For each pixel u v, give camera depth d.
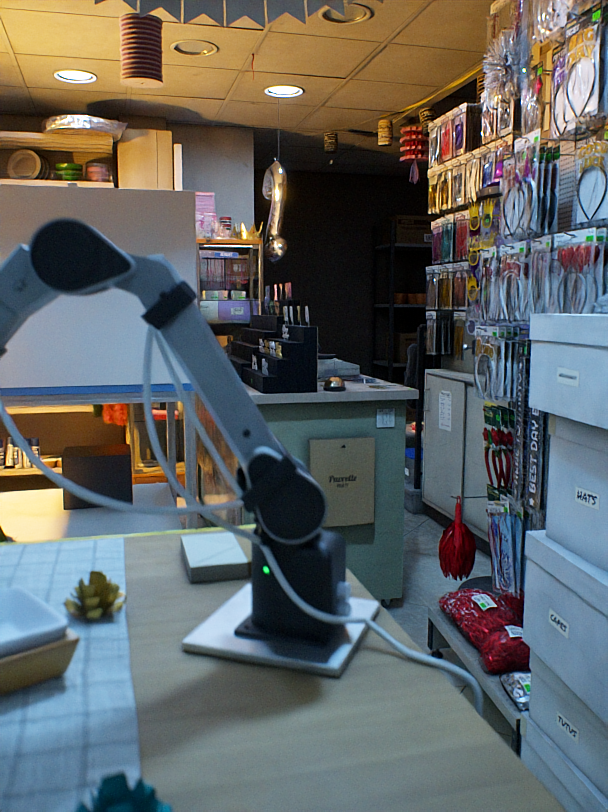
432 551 3.647
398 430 2.817
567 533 1.606
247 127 5.281
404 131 4.781
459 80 3.942
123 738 0.523
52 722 0.542
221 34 3.451
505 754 0.505
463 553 2.493
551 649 1.626
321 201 7.029
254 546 0.678
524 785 0.472
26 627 0.638
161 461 0.596
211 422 3.521
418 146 4.737
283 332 2.794
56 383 2.804
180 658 0.646
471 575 3.318
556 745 1.647
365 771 0.487
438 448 4.029
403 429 2.822
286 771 0.487
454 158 3.656
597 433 1.481
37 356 2.774
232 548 0.885
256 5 2.080
